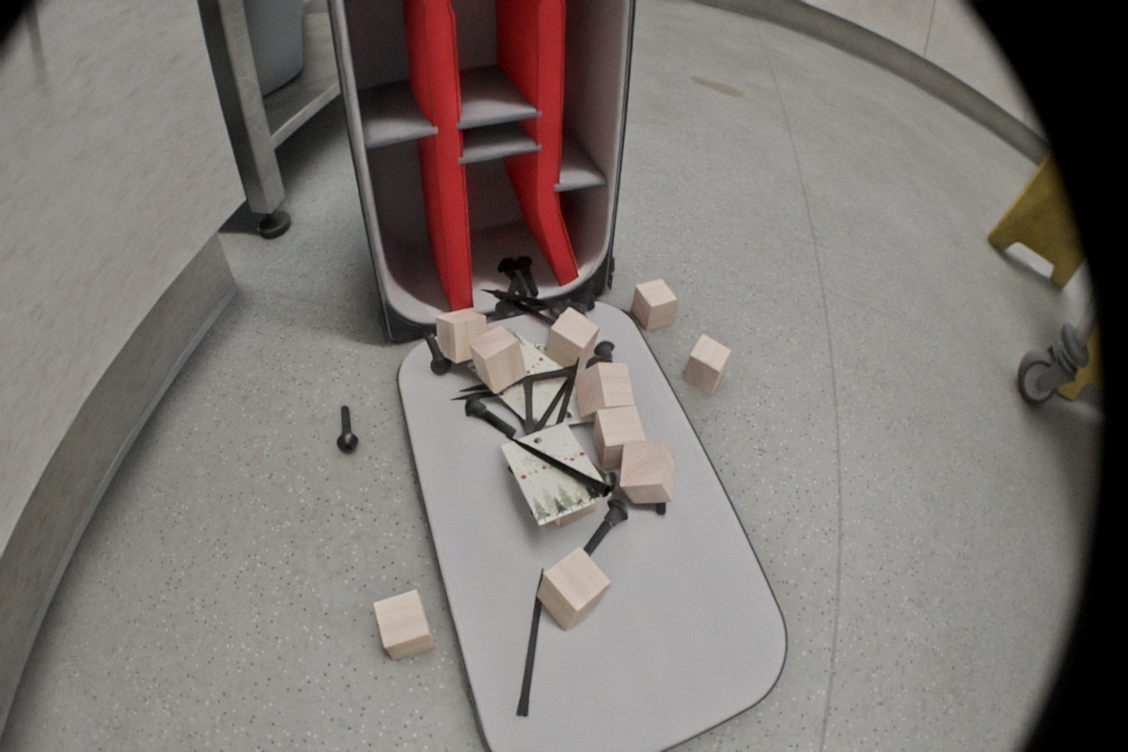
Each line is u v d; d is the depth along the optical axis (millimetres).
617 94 390
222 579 391
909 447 438
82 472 403
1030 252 681
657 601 355
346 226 638
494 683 330
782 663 324
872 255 609
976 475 413
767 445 448
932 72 1143
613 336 491
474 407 435
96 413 411
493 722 316
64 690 321
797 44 1210
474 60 446
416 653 361
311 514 424
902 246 628
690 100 853
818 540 394
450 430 438
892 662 327
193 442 466
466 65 448
